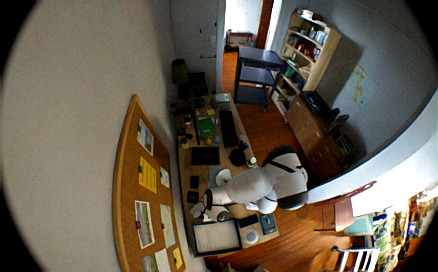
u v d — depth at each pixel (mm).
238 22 3458
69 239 51
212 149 1145
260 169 375
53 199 58
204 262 953
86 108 176
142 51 494
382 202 593
